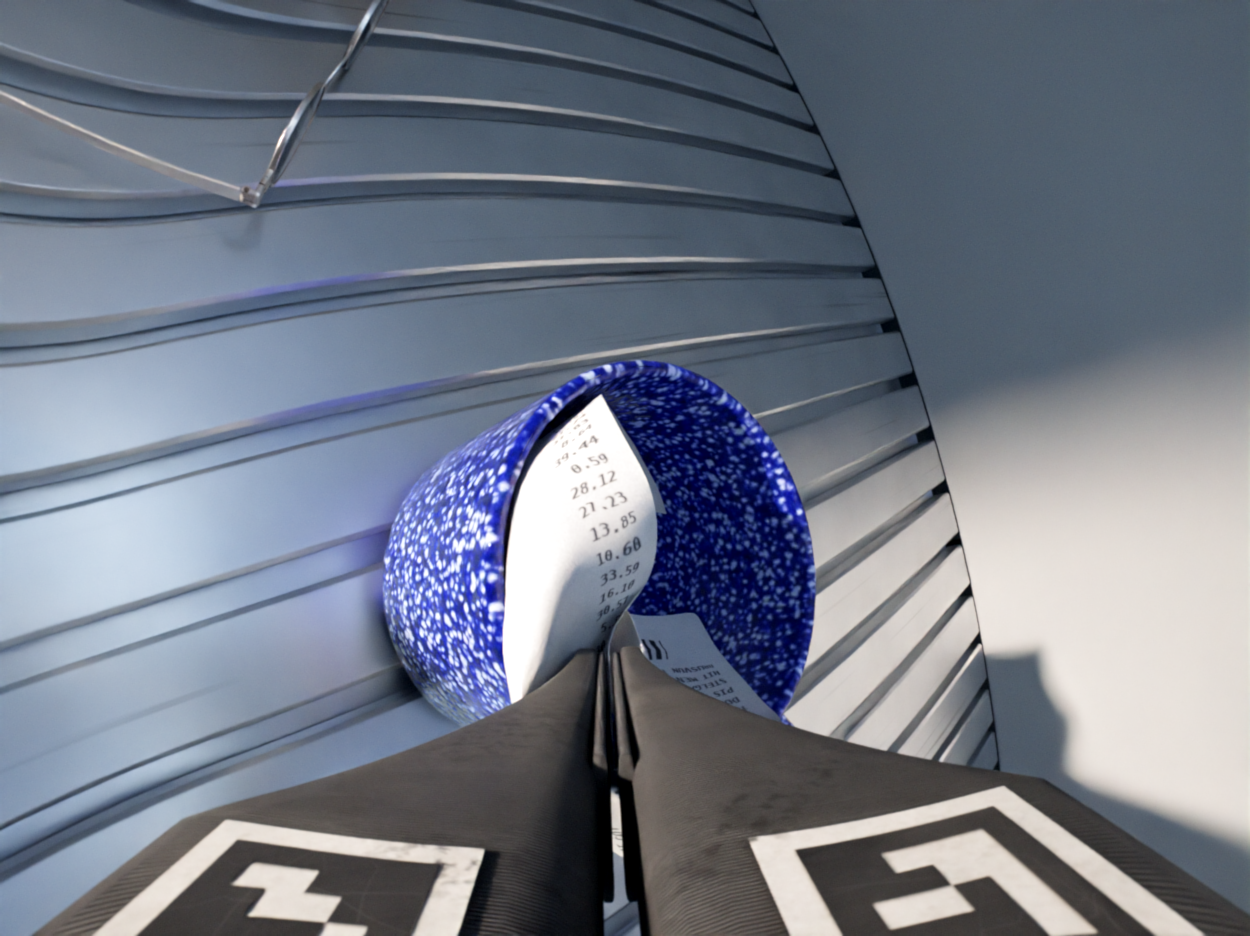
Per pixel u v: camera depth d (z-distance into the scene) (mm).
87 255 124
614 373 131
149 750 115
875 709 295
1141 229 263
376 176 184
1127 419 293
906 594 339
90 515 117
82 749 107
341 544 170
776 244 317
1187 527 277
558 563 95
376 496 168
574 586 96
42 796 102
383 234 182
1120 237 271
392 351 179
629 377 136
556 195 246
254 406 150
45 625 108
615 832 90
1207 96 234
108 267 127
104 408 123
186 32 148
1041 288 315
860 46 347
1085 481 320
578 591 97
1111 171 265
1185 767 297
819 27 362
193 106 151
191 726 123
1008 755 385
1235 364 247
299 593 149
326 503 158
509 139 221
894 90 342
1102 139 264
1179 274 255
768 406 283
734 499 172
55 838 107
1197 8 232
